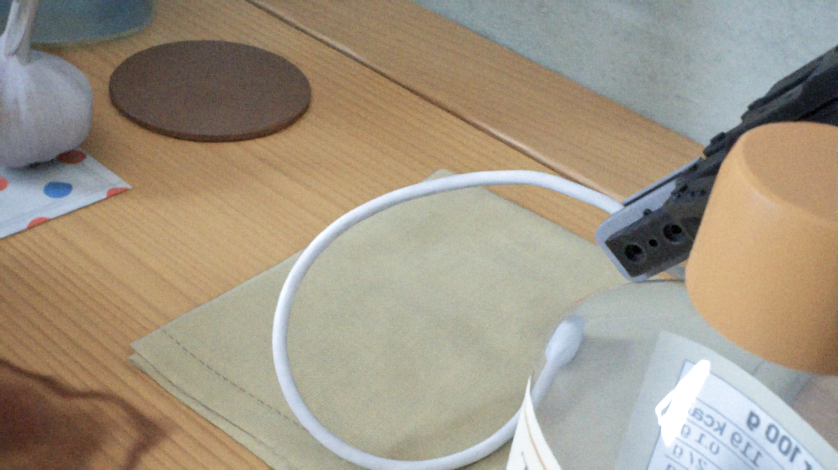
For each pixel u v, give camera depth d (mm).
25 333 390
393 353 403
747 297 160
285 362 350
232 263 437
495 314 428
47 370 377
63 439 352
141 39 580
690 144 559
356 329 411
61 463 345
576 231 483
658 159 543
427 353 405
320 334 406
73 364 381
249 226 458
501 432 369
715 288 165
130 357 383
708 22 537
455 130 542
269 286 425
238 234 452
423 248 457
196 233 450
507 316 428
